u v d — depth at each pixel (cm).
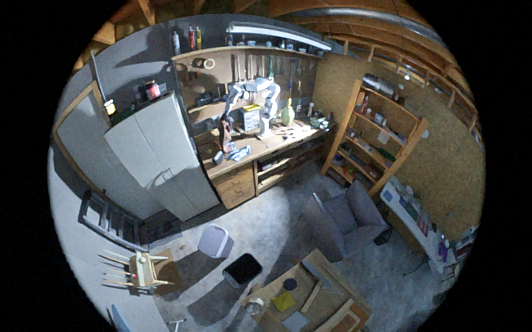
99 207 65.4
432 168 71.6
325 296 56.9
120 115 47.9
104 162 66.9
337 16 51.2
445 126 40.6
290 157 183.4
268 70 127.5
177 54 60.7
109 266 39.9
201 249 99.4
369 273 105.4
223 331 63.4
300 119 183.5
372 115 130.7
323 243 103.4
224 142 115.2
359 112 129.4
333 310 47.5
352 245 82.9
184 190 124.0
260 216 174.5
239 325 72.7
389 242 129.5
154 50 48.7
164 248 126.5
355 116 151.3
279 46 101.9
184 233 147.8
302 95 186.1
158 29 35.7
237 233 156.4
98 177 64.5
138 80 57.0
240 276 118.0
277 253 140.1
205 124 132.7
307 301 54.9
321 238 106.8
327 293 58.3
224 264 127.0
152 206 148.6
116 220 91.7
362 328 46.5
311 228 126.7
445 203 53.0
